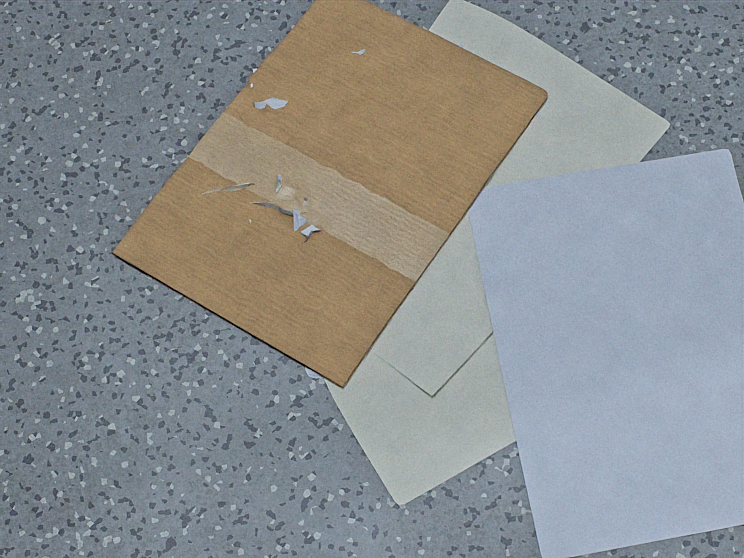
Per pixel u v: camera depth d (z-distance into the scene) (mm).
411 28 1257
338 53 1247
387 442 1110
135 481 1100
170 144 1218
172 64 1250
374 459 1105
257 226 1178
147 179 1205
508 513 1088
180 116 1229
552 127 1220
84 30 1266
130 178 1205
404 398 1124
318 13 1265
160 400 1126
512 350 1138
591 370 1131
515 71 1242
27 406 1125
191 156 1207
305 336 1141
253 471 1103
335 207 1185
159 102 1235
